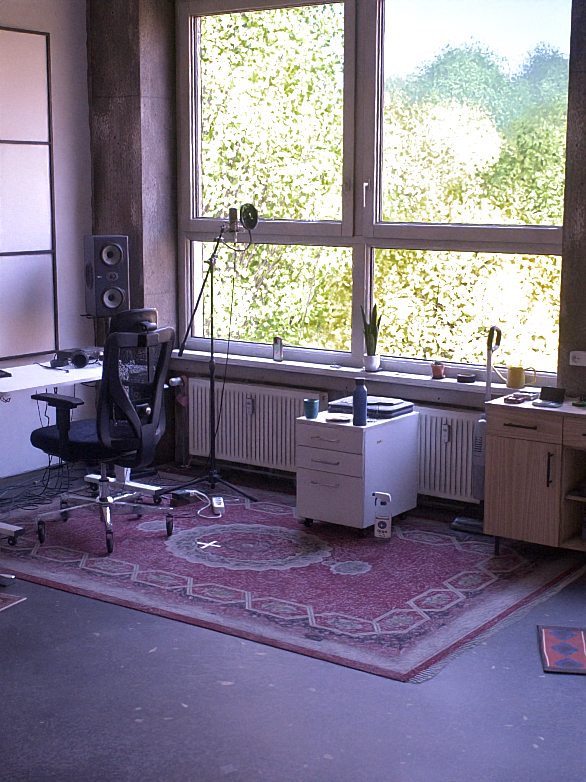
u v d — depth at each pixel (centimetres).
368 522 634.8
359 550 616.7
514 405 587.4
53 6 748.1
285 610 529.6
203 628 509.2
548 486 577.3
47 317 760.1
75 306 788.0
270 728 415.9
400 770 386.5
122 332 596.1
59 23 753.3
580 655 480.2
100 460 615.5
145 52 755.2
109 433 610.2
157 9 759.9
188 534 643.8
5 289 730.9
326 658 476.2
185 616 521.9
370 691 446.5
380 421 638.3
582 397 598.0
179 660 475.0
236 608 531.9
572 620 520.0
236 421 763.5
